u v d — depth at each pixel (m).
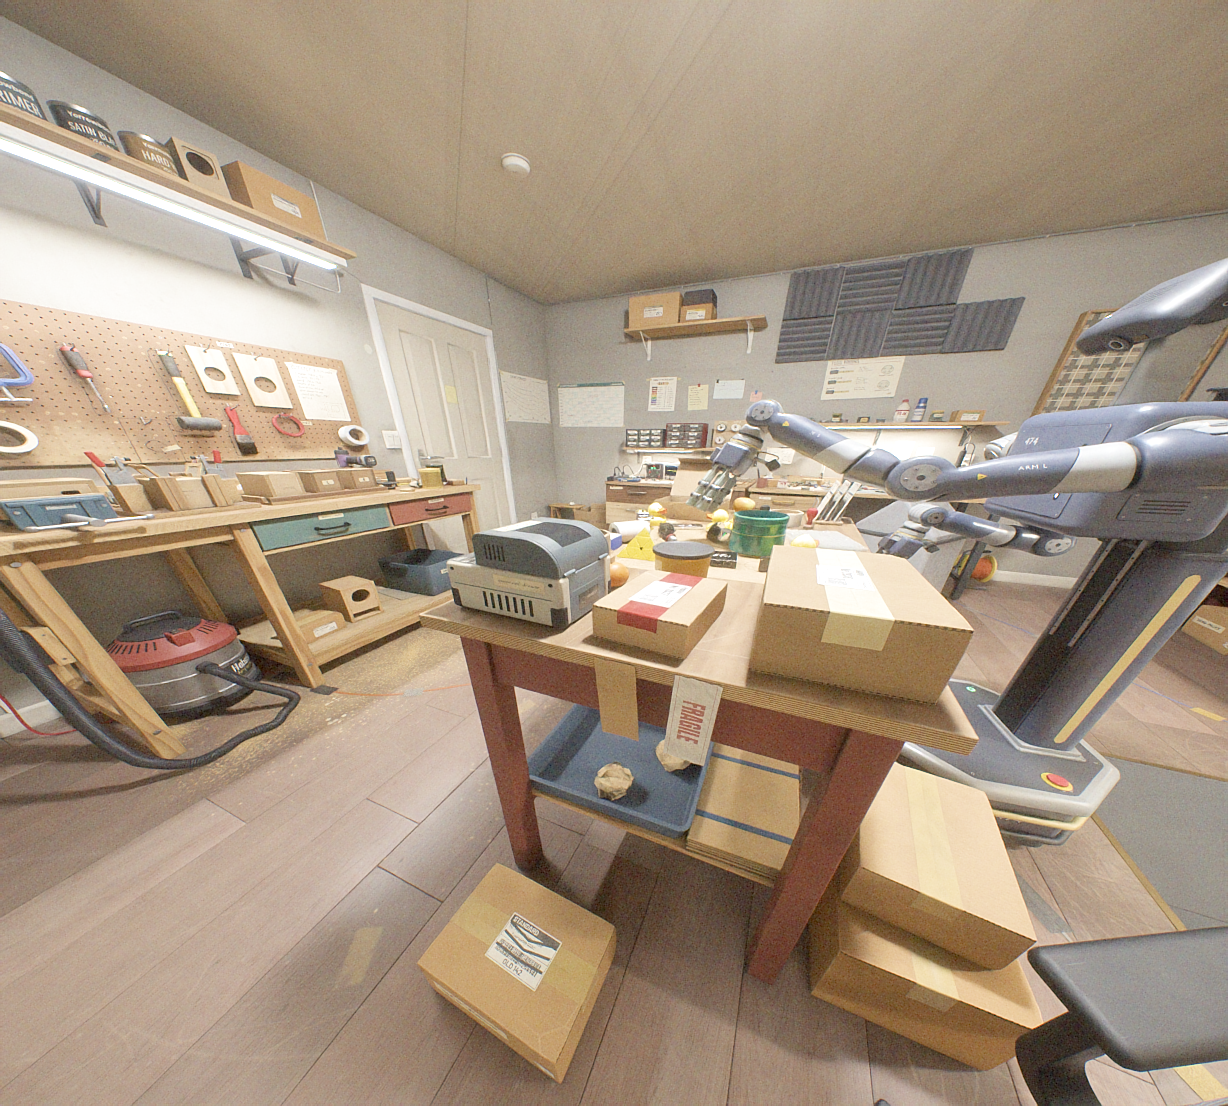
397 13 0.983
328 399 1.820
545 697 1.436
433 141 1.402
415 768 1.120
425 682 1.519
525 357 2.981
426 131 1.357
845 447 0.684
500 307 2.660
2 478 1.133
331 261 1.433
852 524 1.137
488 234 2.027
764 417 0.734
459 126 1.334
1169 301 0.553
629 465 3.373
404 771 1.109
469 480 2.738
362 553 2.149
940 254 2.132
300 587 1.904
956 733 0.314
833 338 2.446
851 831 0.442
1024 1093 0.566
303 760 1.144
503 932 0.655
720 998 0.661
